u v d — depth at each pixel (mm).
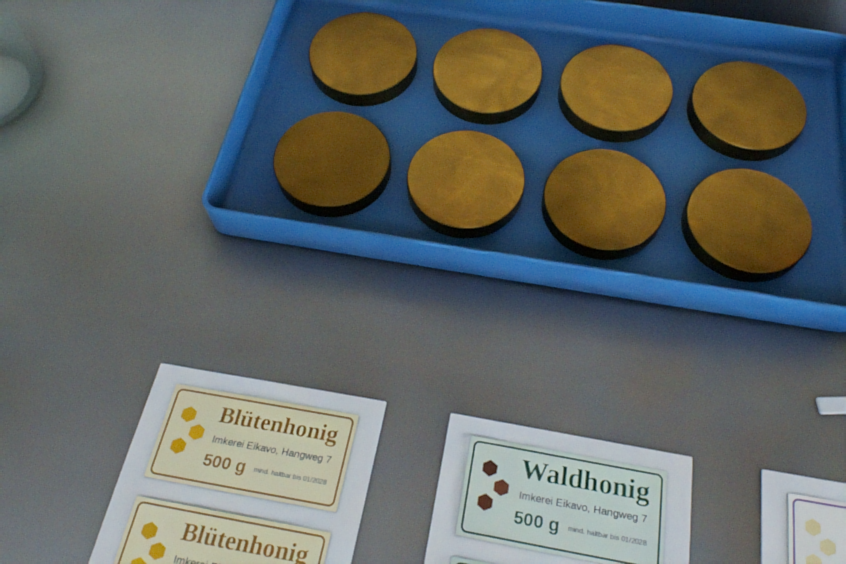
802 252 429
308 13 529
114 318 431
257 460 392
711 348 422
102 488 389
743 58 509
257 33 528
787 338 424
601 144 478
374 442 397
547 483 386
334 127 470
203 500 384
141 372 417
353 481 388
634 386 412
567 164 457
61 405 409
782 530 376
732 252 429
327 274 443
